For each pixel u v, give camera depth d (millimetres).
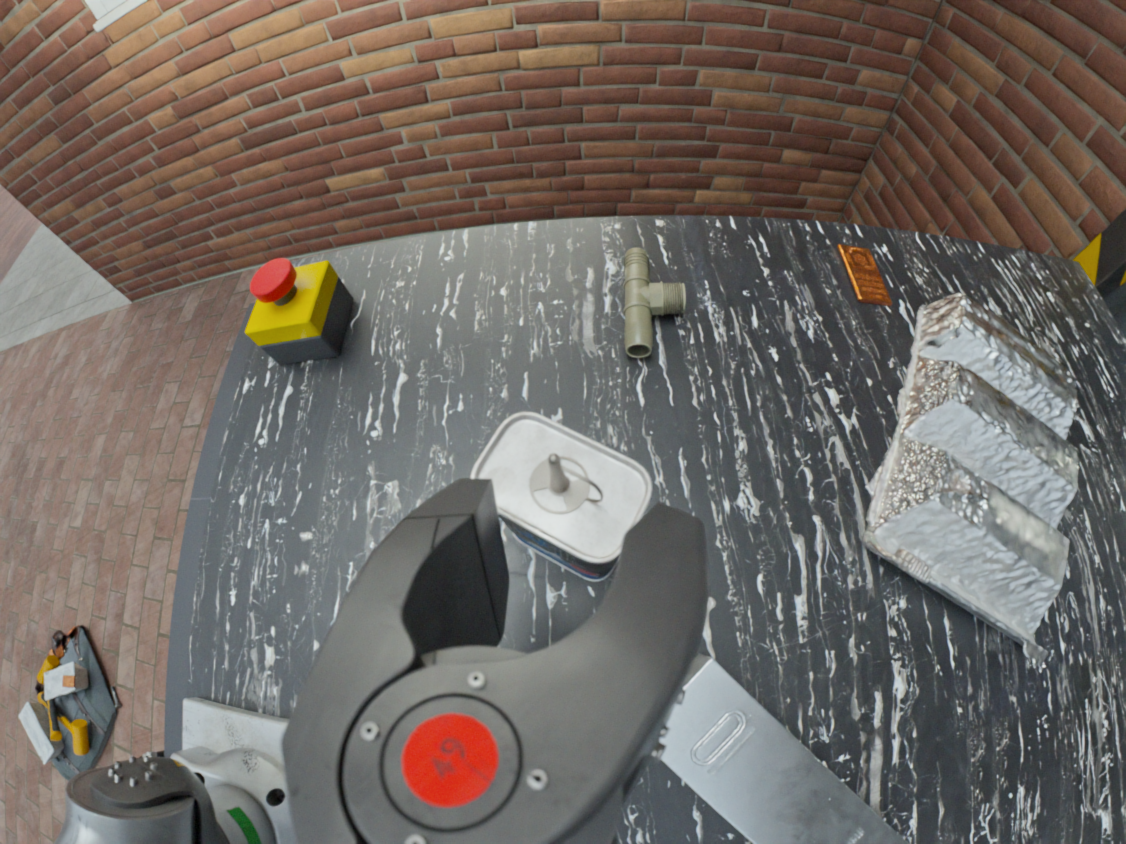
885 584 248
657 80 974
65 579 1032
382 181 1257
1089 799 149
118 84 712
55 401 1387
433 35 838
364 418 324
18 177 817
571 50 898
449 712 74
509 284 367
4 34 423
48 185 899
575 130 1130
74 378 1425
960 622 229
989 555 218
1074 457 225
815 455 289
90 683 848
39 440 1304
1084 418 277
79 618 972
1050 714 187
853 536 263
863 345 323
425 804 59
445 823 56
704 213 1419
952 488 233
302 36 772
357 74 905
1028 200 587
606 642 87
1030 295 341
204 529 295
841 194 1267
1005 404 248
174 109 848
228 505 302
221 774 190
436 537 118
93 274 1771
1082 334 317
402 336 353
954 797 180
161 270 1444
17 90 573
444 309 361
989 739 192
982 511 221
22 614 972
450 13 788
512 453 192
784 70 897
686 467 292
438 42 856
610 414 312
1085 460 261
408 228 1456
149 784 121
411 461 307
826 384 311
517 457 191
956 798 180
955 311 293
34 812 664
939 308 312
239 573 280
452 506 135
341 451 314
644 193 1347
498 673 81
